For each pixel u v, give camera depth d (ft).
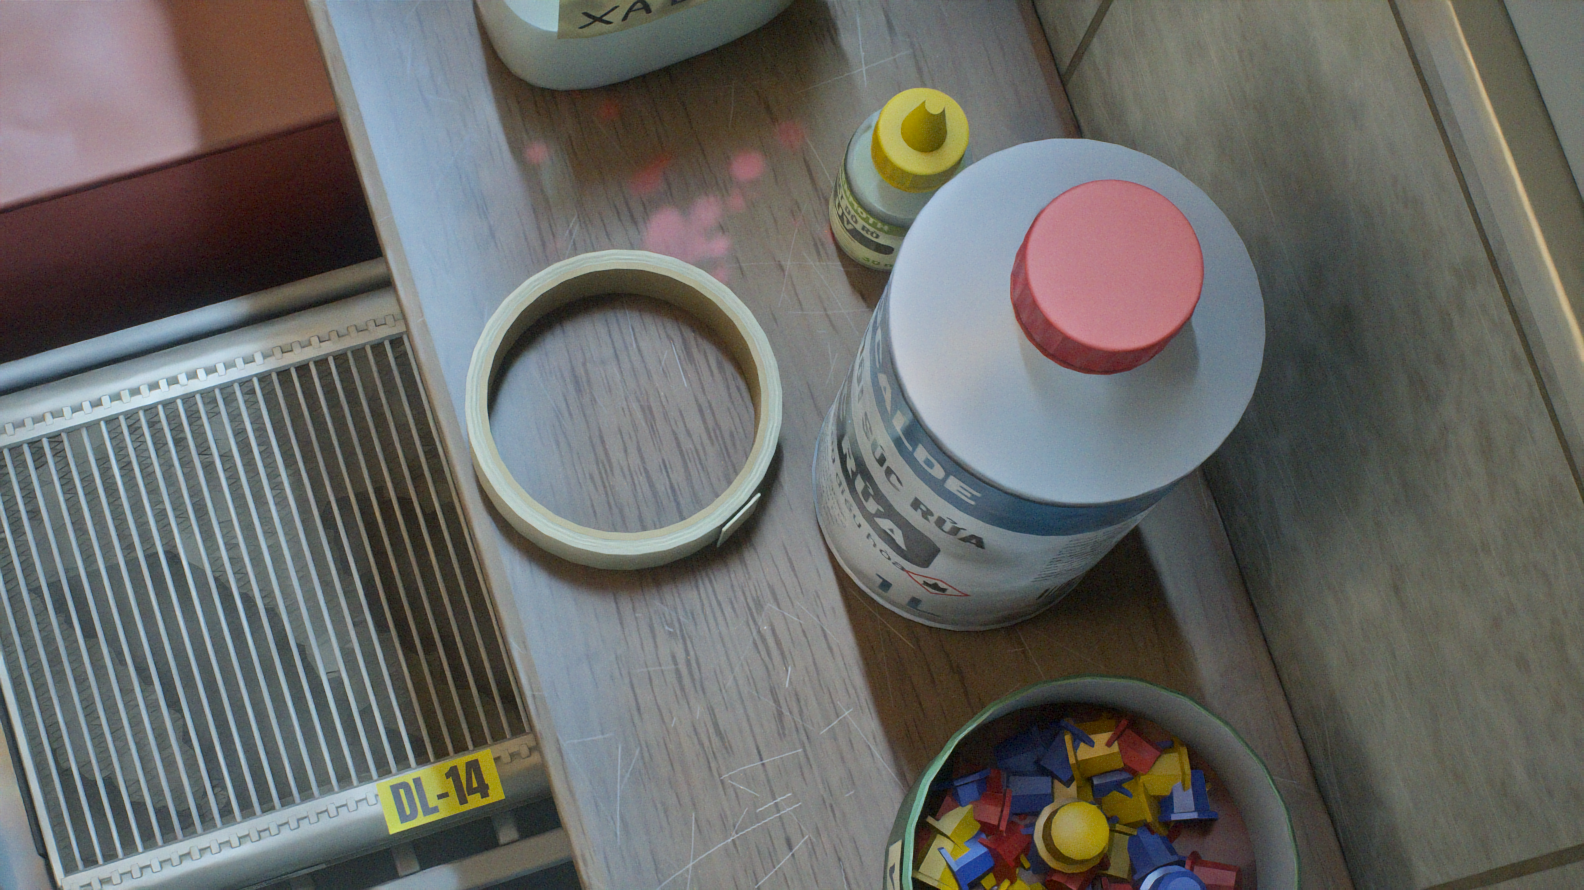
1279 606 2.680
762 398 2.673
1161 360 2.138
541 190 2.781
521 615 2.690
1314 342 2.388
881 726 2.696
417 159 2.777
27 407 4.236
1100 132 2.783
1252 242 2.462
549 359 2.746
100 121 4.345
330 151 4.546
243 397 4.274
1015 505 2.217
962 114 2.572
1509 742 2.233
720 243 2.784
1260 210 2.420
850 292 2.785
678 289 2.718
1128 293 2.064
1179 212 2.081
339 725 4.177
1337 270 2.291
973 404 2.158
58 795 4.124
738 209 2.793
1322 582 2.544
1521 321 1.988
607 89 2.809
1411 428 2.239
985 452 2.166
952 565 2.461
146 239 4.668
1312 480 2.492
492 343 2.663
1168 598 2.745
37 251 4.561
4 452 4.223
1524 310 1.978
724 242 2.785
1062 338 2.060
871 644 2.712
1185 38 2.474
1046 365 2.127
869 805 2.679
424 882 4.289
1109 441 2.153
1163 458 2.174
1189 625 2.741
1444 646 2.306
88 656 4.173
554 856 4.313
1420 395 2.202
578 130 2.797
